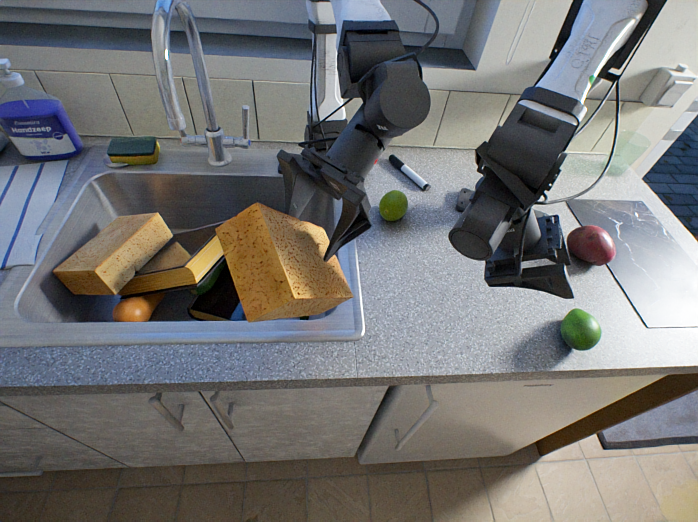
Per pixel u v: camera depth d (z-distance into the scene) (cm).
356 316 61.0
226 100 82.7
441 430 92.4
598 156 100.2
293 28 83.1
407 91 37.2
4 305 57.0
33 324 55.4
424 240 74.0
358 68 42.7
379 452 108.6
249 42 81.2
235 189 85.1
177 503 114.9
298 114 86.4
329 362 55.9
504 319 63.5
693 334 64.7
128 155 78.9
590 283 70.4
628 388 75.4
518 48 78.4
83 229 74.7
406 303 63.9
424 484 124.0
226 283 77.7
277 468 123.5
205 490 117.7
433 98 85.4
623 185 92.3
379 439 95.7
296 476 122.4
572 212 83.7
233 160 85.1
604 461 133.3
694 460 135.9
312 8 58.5
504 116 90.2
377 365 56.2
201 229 76.3
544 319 64.2
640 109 90.8
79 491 114.5
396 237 73.9
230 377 53.1
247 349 56.1
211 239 69.8
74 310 71.1
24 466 102.9
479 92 85.2
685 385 81.3
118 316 69.4
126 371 52.4
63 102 80.5
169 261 67.2
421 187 84.2
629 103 89.4
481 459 130.5
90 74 76.3
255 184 84.4
